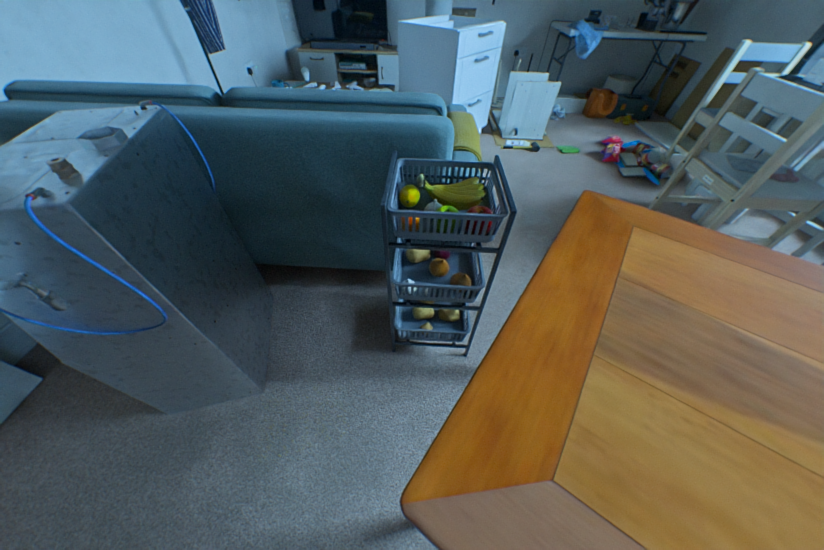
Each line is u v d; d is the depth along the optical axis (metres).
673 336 0.370
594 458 0.276
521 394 0.317
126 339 0.669
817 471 0.270
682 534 0.239
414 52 2.002
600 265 0.458
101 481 0.847
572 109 3.078
